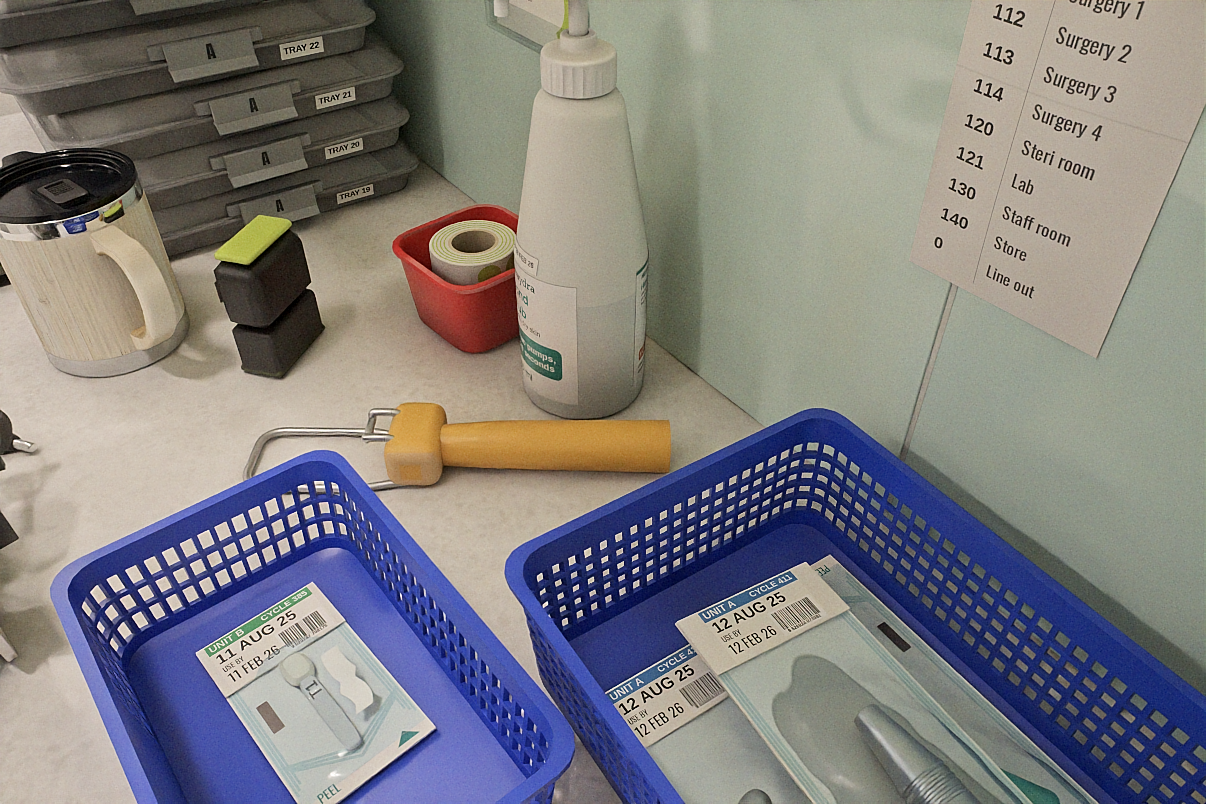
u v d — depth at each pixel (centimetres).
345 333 58.6
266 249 51.7
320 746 36.4
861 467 41.1
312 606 41.4
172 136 60.2
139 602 39.1
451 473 48.8
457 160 71.4
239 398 53.6
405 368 55.8
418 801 35.0
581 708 34.1
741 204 45.8
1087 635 33.5
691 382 54.7
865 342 42.3
